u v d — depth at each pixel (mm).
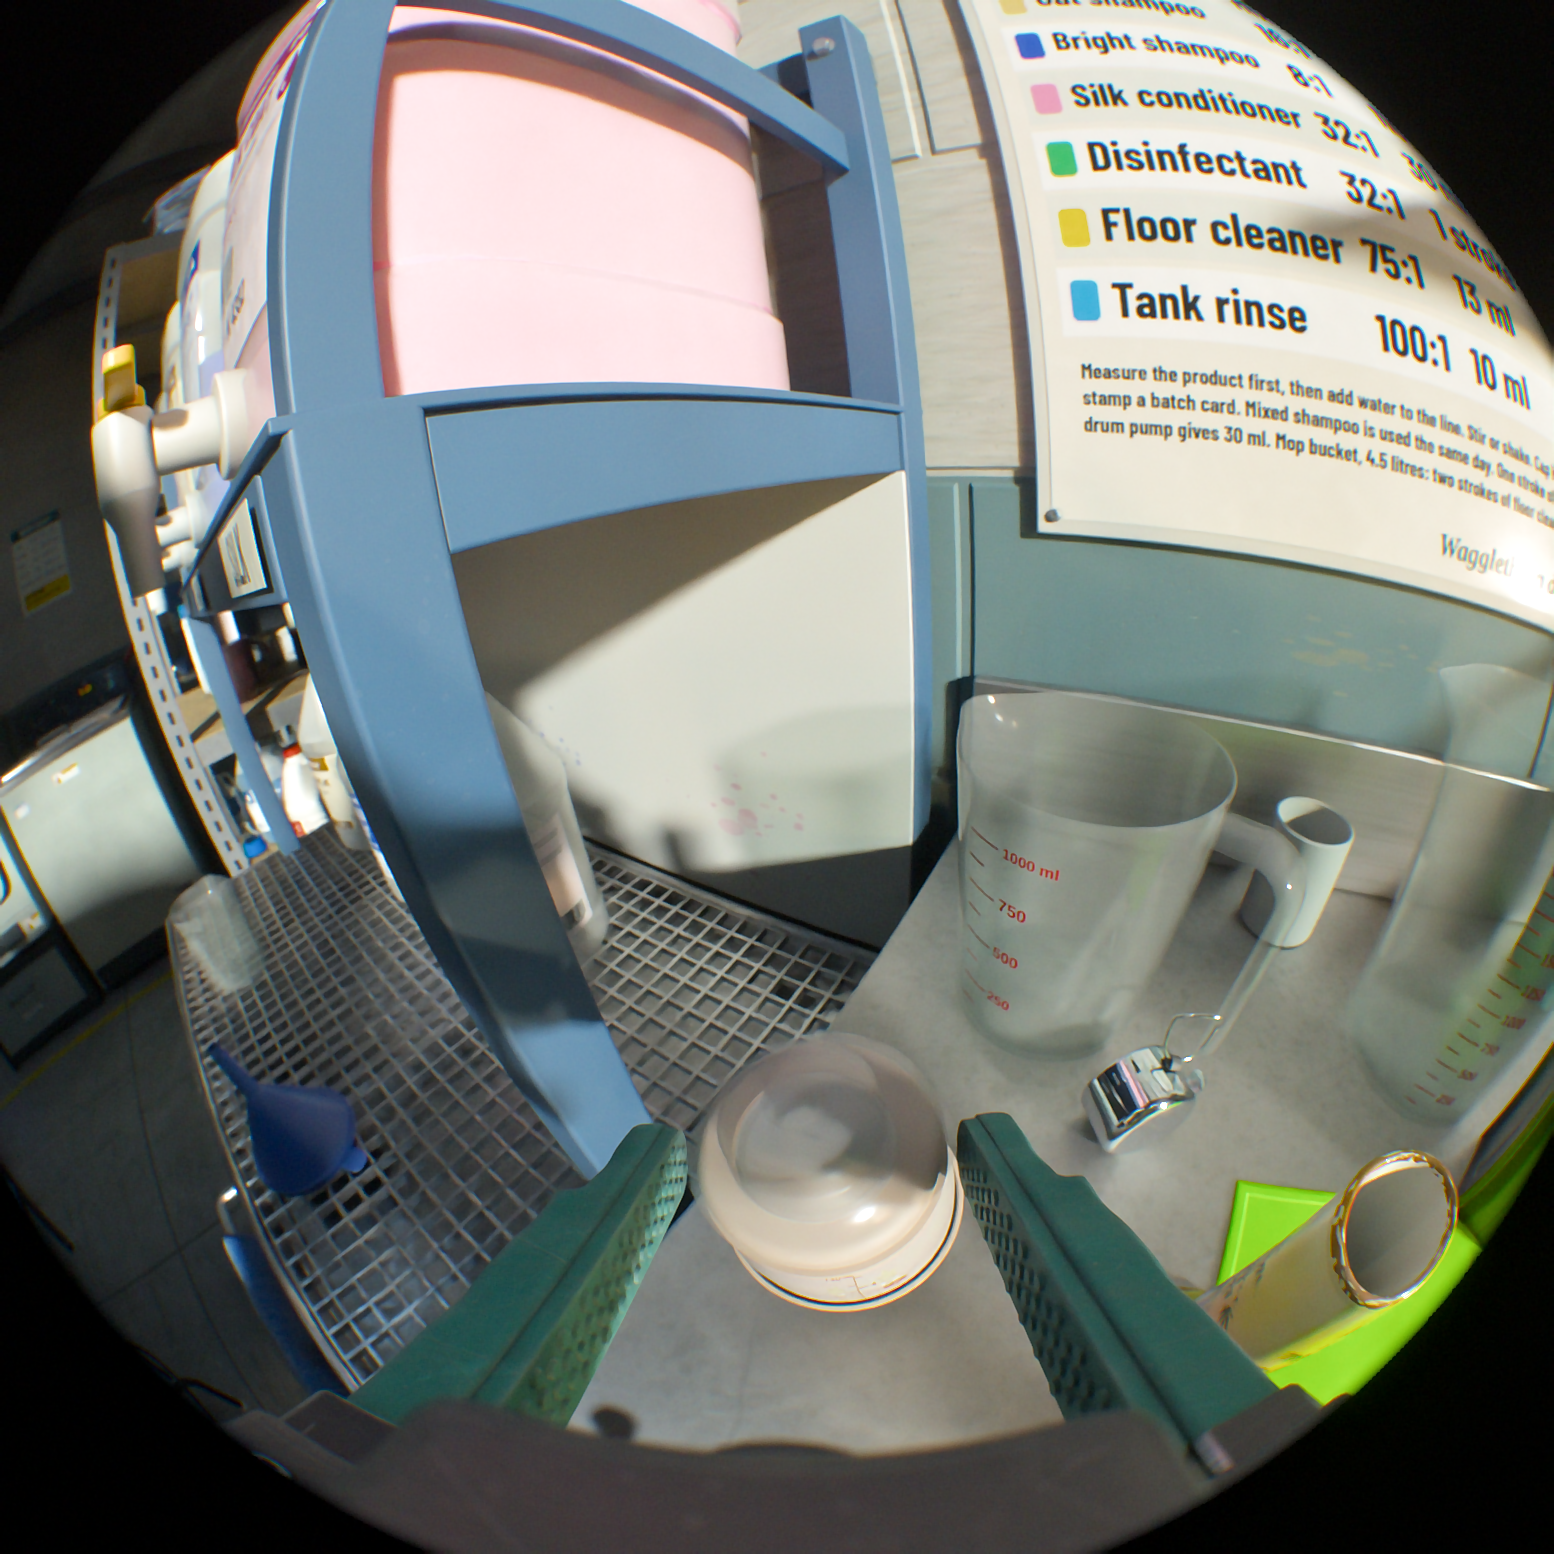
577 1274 56
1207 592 293
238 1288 527
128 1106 837
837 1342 142
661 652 507
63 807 1083
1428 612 202
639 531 463
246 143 102
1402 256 111
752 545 410
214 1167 786
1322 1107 166
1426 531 183
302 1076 387
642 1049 477
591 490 158
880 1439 103
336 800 694
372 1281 255
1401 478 182
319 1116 327
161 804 1442
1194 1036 230
